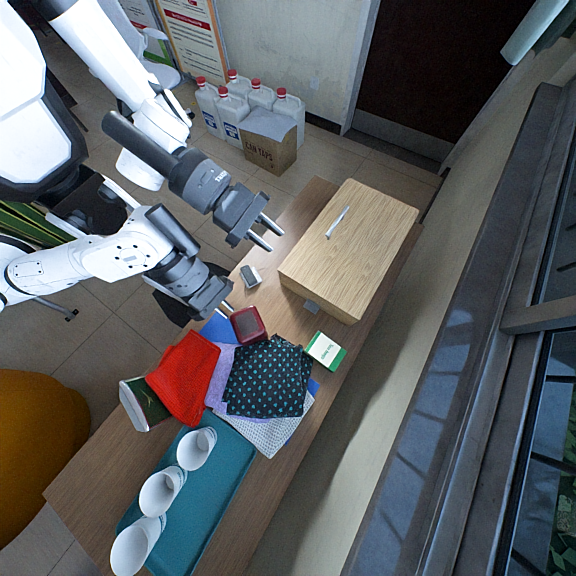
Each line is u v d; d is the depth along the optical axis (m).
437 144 1.870
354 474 0.499
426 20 1.380
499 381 0.398
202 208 0.357
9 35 0.279
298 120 1.815
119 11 1.651
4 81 0.292
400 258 0.742
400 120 1.888
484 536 0.294
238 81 1.881
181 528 0.479
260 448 0.513
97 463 0.530
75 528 0.484
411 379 0.506
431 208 1.588
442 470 0.363
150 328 1.417
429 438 0.385
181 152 0.326
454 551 0.311
